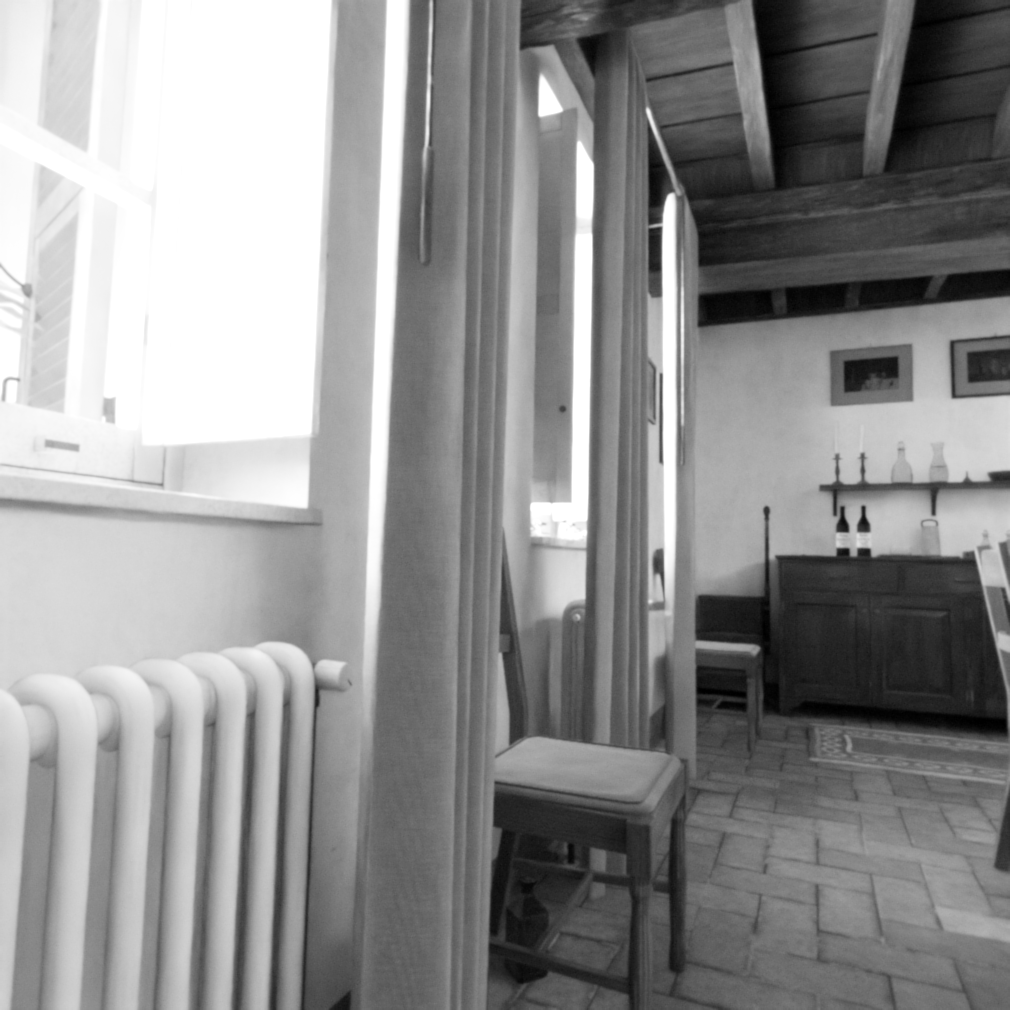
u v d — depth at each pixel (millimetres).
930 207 2827
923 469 4302
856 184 2903
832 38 2290
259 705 829
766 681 4554
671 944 1499
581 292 3001
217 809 765
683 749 2661
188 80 1173
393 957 870
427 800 887
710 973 1487
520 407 1961
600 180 1927
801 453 4582
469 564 979
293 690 885
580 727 2085
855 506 4433
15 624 716
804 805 2549
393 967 869
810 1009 1373
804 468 4568
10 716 567
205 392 1102
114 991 645
